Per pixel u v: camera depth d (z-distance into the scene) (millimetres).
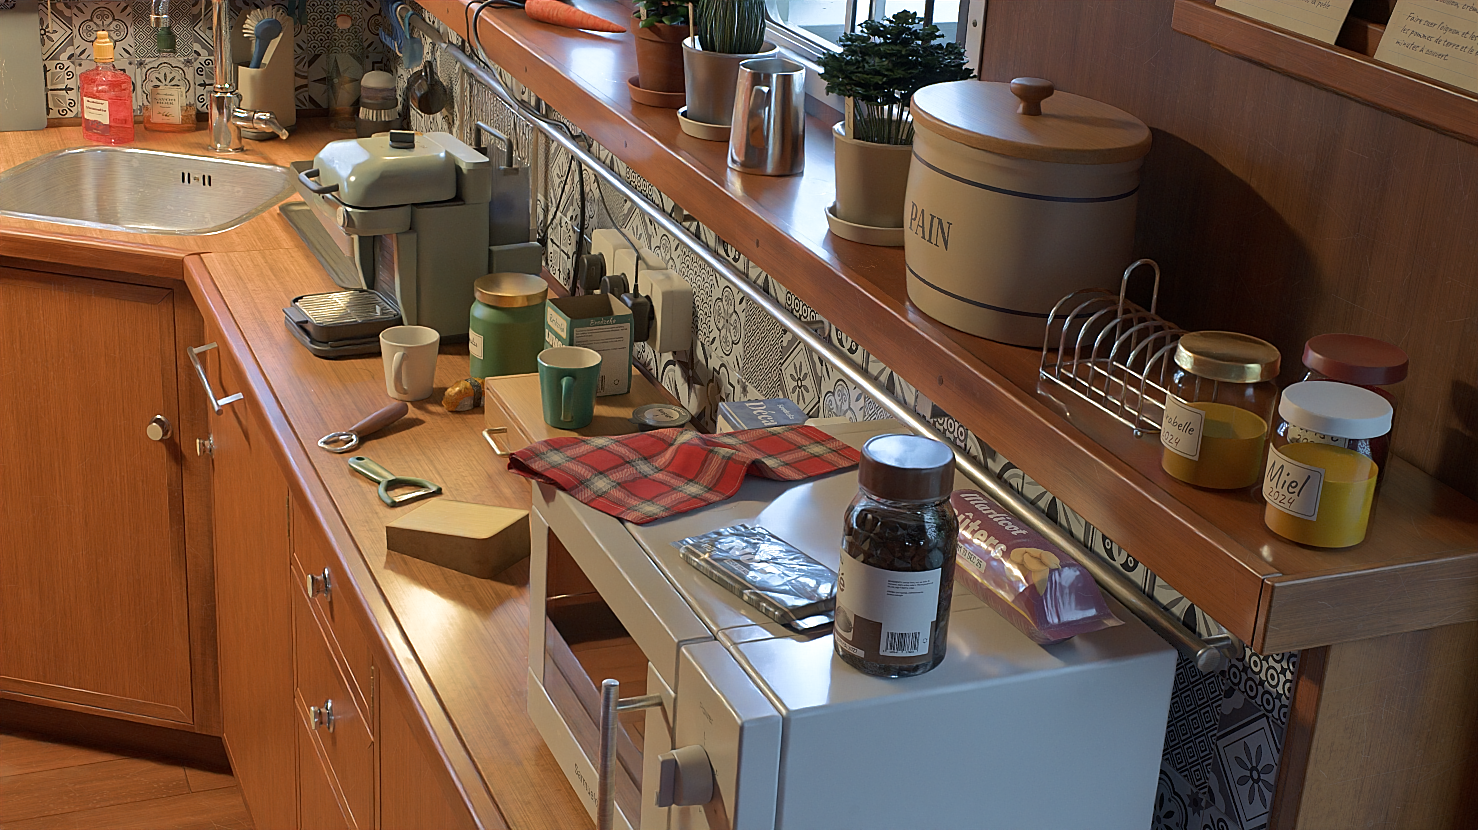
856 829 1387
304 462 2293
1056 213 1682
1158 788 1592
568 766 1684
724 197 2119
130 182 3460
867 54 2022
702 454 1667
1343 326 1604
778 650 1406
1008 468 1761
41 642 3287
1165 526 1432
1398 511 1461
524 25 2862
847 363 1948
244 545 2838
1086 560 1579
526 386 2379
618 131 2400
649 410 2284
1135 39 1828
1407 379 1542
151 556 3179
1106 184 1683
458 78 3272
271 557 2634
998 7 2042
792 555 1519
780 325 2182
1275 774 1453
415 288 2604
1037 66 1985
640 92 2460
